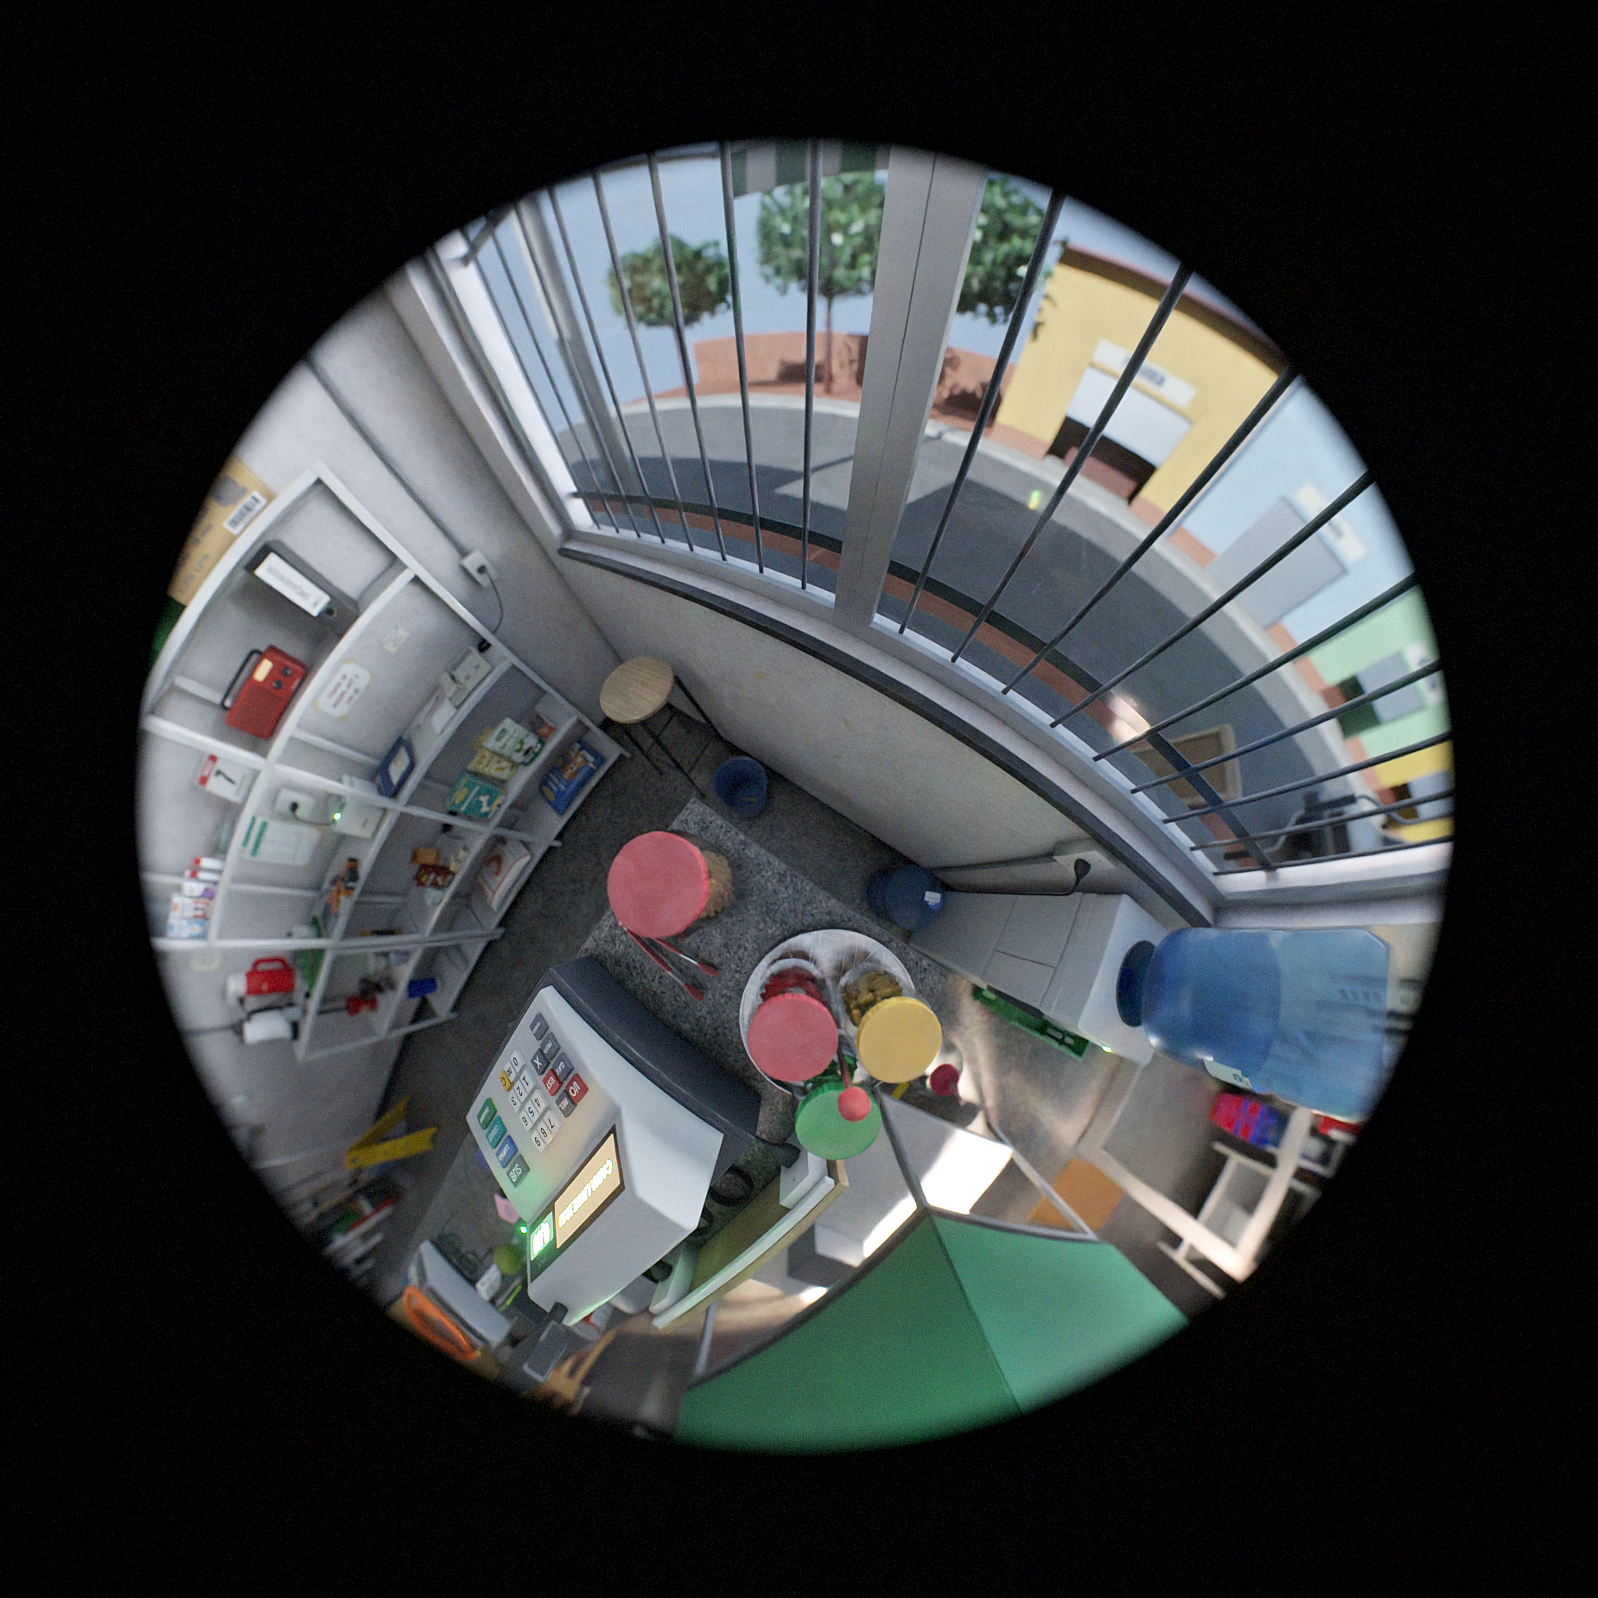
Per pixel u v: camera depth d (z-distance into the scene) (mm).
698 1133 261
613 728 1669
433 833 935
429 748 645
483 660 708
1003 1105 1009
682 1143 235
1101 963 404
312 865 449
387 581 354
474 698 702
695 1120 279
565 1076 251
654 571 613
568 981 348
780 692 791
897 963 422
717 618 652
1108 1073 990
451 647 707
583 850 1441
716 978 442
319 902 442
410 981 892
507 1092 250
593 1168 188
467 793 835
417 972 1006
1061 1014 418
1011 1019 919
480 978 1192
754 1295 614
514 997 1177
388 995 704
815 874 1409
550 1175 193
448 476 386
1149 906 461
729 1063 397
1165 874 379
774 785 1548
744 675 828
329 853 509
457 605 516
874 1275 296
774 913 475
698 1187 189
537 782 1398
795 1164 285
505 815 1291
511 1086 252
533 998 330
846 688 608
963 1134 822
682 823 522
